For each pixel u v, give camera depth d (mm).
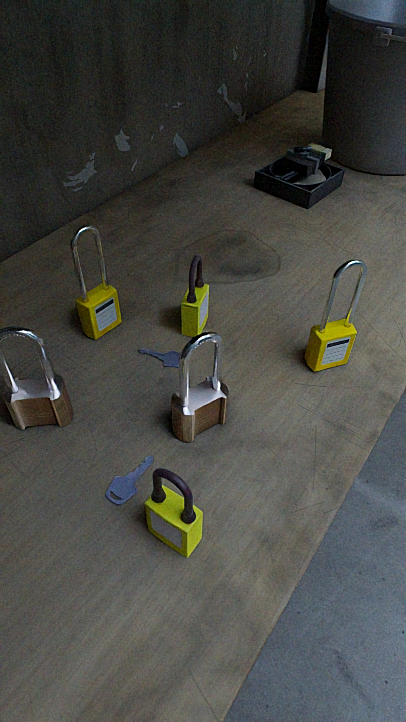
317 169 716
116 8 594
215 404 412
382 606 494
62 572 348
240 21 806
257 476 404
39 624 324
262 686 445
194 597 338
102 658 311
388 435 639
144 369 484
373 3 787
